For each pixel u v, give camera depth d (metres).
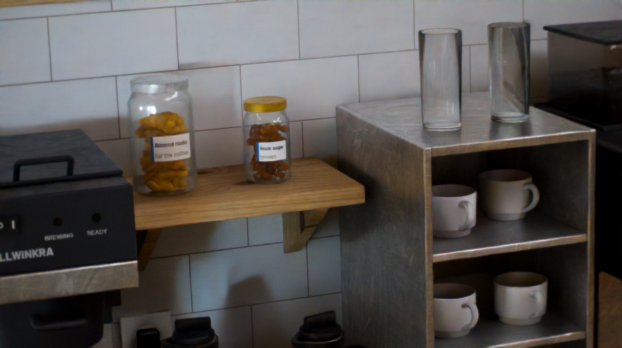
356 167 2.281
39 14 2.213
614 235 2.141
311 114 2.390
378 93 2.421
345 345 2.425
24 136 2.157
